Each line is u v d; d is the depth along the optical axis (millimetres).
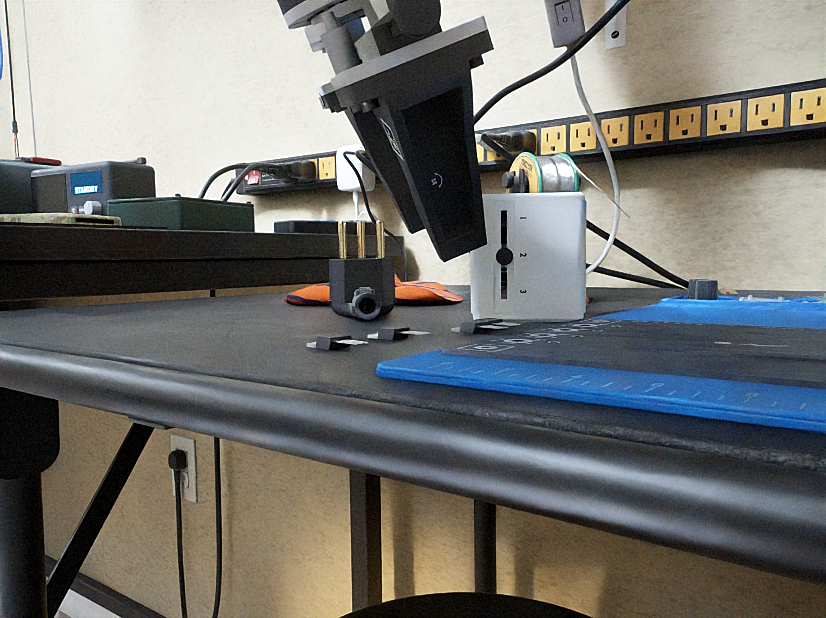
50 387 246
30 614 361
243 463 1116
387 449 151
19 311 464
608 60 704
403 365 194
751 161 631
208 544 1190
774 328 260
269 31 1003
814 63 597
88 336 308
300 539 1045
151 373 214
